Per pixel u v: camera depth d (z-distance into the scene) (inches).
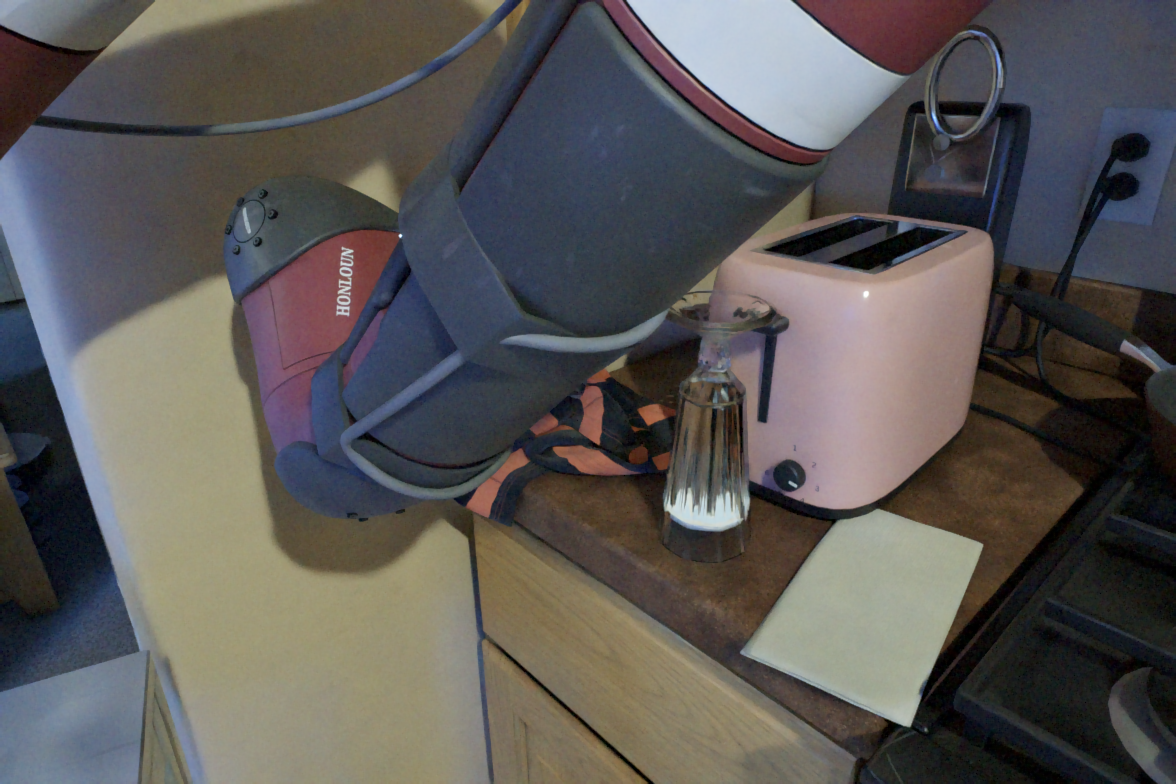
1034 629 19.32
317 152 22.35
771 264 22.03
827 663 17.55
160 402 21.40
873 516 22.85
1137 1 29.10
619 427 26.63
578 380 10.47
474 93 25.34
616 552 21.96
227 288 21.73
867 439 21.65
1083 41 30.71
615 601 23.82
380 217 16.67
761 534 22.44
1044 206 33.45
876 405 21.31
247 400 23.11
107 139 18.72
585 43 6.98
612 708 25.50
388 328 10.21
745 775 21.19
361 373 10.94
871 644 18.15
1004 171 28.87
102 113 18.50
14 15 8.98
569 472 25.35
